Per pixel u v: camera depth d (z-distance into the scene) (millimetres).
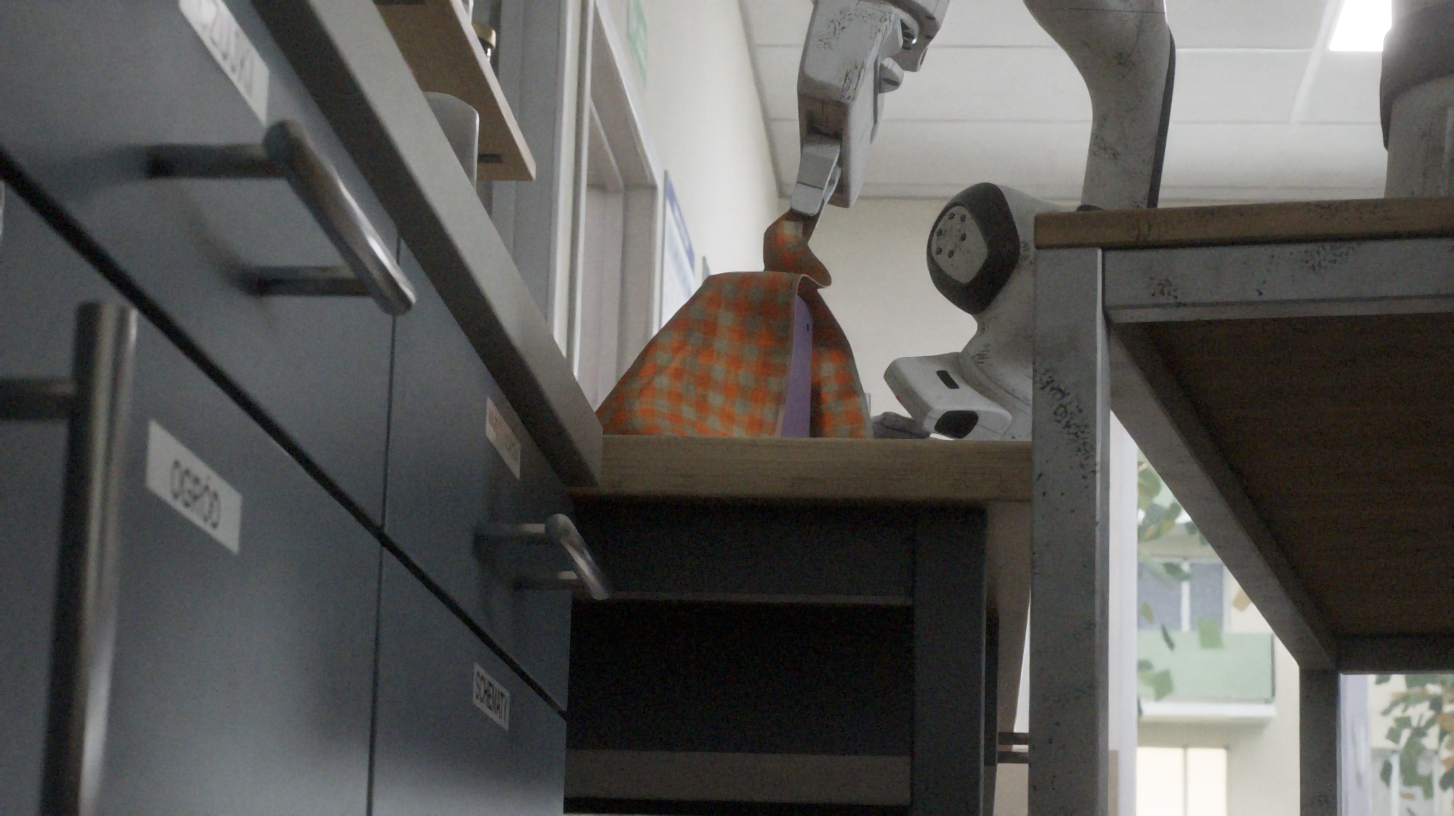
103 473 659
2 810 733
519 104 4339
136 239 843
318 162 856
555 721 1697
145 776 859
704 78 6644
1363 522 1970
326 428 1091
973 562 1798
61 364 775
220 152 858
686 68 6240
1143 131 2420
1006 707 2692
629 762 2352
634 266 5597
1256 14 7504
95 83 802
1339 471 1818
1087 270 1360
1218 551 1927
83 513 656
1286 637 2262
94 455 659
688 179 6316
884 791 2509
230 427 951
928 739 1778
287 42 1039
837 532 1812
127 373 667
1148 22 2388
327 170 867
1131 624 8931
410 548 1256
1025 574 2023
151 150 856
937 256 2371
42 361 760
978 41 7754
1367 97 8086
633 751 2172
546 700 1698
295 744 1049
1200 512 1805
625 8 5168
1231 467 1816
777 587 1808
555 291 4280
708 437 1804
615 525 1822
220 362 938
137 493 847
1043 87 8087
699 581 1812
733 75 7410
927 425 2293
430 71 2737
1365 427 1700
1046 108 8255
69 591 653
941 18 2056
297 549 1047
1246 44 7716
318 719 1085
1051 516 1341
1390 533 2004
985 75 8007
